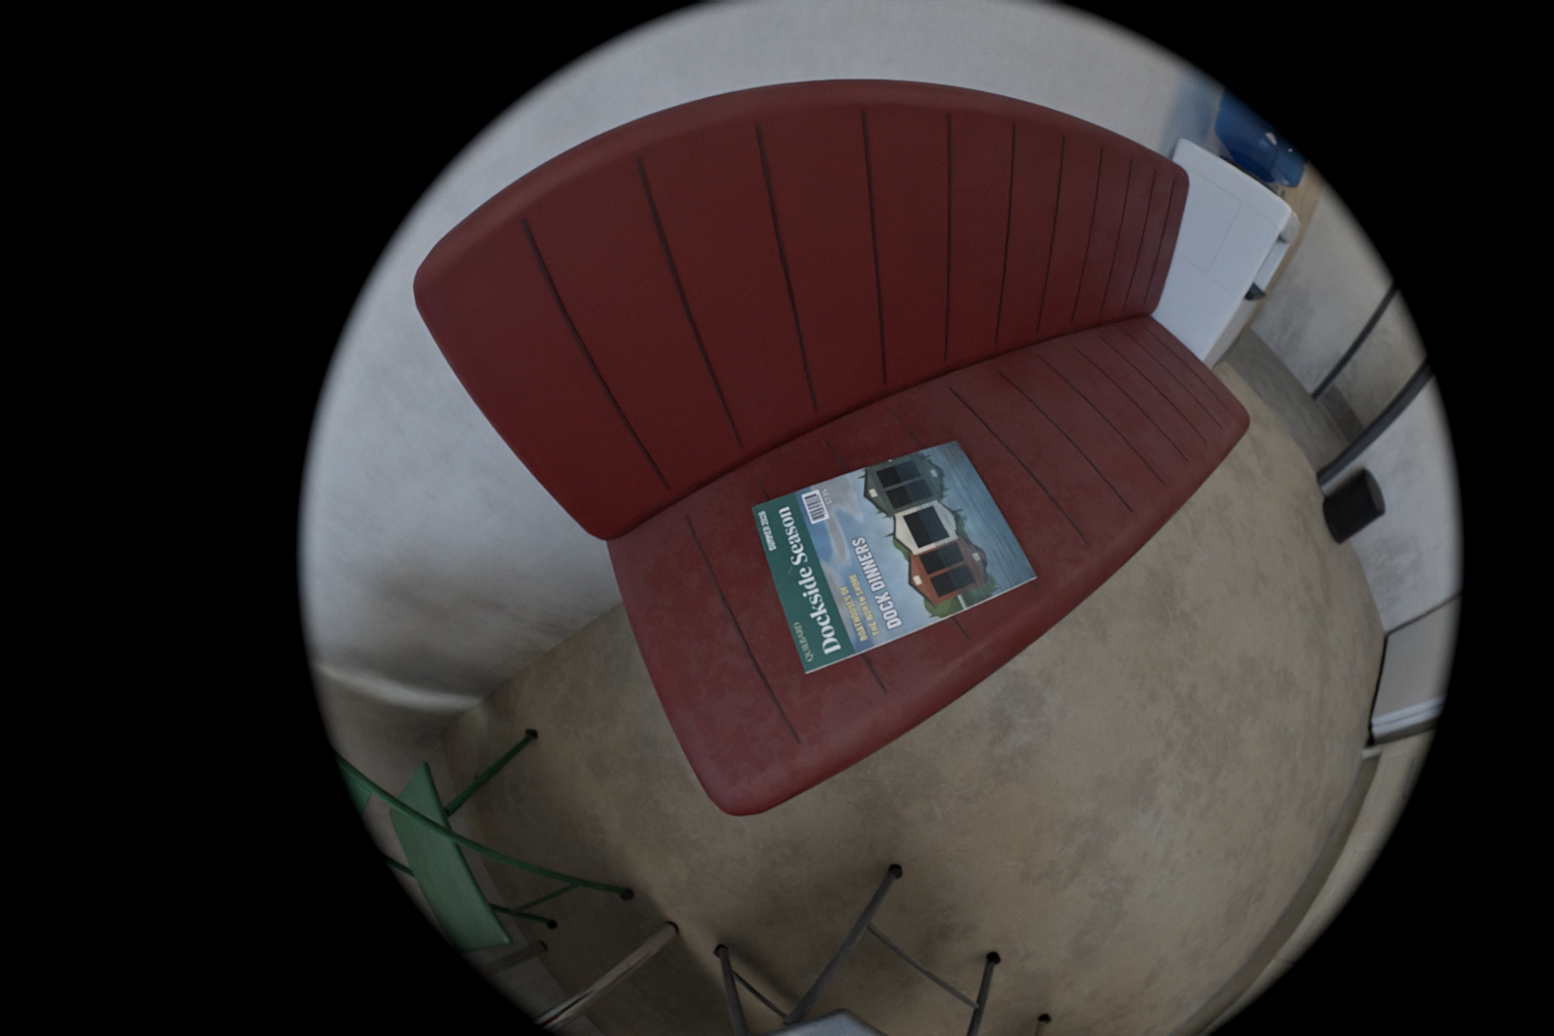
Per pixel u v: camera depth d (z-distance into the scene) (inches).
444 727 25.28
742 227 10.11
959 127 9.39
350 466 5.70
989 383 22.42
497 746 26.60
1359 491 31.86
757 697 15.22
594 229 7.09
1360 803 16.71
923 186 11.62
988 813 28.03
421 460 10.54
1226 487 42.43
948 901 24.64
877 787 29.00
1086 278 20.46
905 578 17.21
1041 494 19.32
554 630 30.30
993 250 15.94
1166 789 27.75
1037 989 19.22
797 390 17.36
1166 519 20.22
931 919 23.88
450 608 18.32
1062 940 21.89
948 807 28.32
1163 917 21.22
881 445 20.21
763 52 5.58
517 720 28.32
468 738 26.07
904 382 20.72
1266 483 43.67
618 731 29.45
